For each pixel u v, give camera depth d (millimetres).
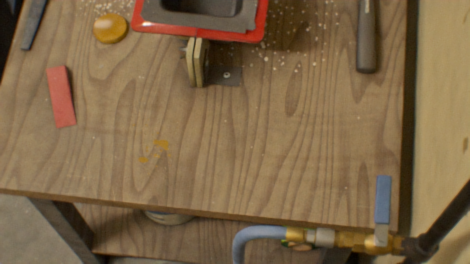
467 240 946
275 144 1367
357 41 1428
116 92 1415
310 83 1416
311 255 1890
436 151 1199
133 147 1369
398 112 1388
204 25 1309
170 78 1425
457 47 1128
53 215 1624
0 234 2132
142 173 1348
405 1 1486
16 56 1451
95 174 1349
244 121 1386
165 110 1398
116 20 1467
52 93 1405
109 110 1400
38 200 1529
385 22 1467
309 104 1398
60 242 2120
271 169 1347
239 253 1057
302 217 1310
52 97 1403
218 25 1309
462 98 1060
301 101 1401
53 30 1473
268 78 1421
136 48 1453
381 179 968
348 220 1306
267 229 965
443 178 1126
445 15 1245
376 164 1348
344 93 1406
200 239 1912
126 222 1934
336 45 1448
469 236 939
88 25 1476
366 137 1369
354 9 1480
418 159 1347
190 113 1395
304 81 1418
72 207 1686
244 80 1421
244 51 1446
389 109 1391
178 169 1350
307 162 1351
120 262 2094
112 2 1497
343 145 1364
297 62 1434
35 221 2146
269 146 1365
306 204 1320
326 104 1397
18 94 1417
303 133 1374
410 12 1631
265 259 1888
